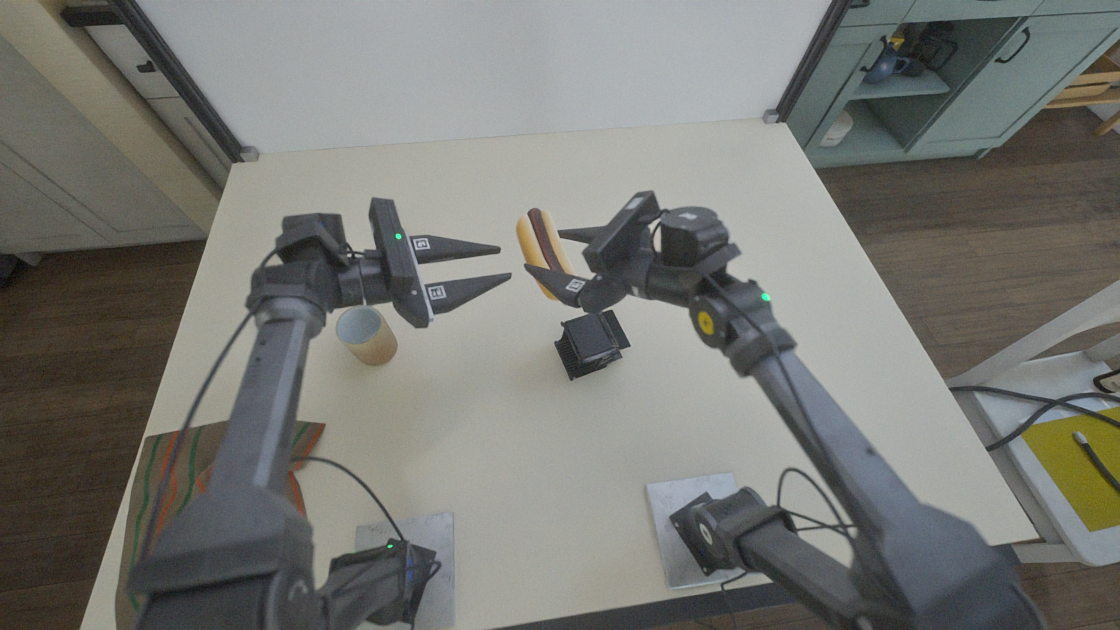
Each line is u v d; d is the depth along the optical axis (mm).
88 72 1121
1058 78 1810
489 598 643
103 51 1138
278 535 284
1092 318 852
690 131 1178
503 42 946
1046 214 2022
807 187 1081
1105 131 2288
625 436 766
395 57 943
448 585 640
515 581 654
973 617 282
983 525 705
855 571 322
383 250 475
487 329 866
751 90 1133
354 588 386
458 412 781
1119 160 2219
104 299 1698
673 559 663
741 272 947
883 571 293
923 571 292
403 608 600
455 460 740
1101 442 1035
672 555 665
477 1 871
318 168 1080
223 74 926
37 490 1354
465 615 632
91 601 632
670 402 798
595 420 779
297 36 882
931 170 2155
